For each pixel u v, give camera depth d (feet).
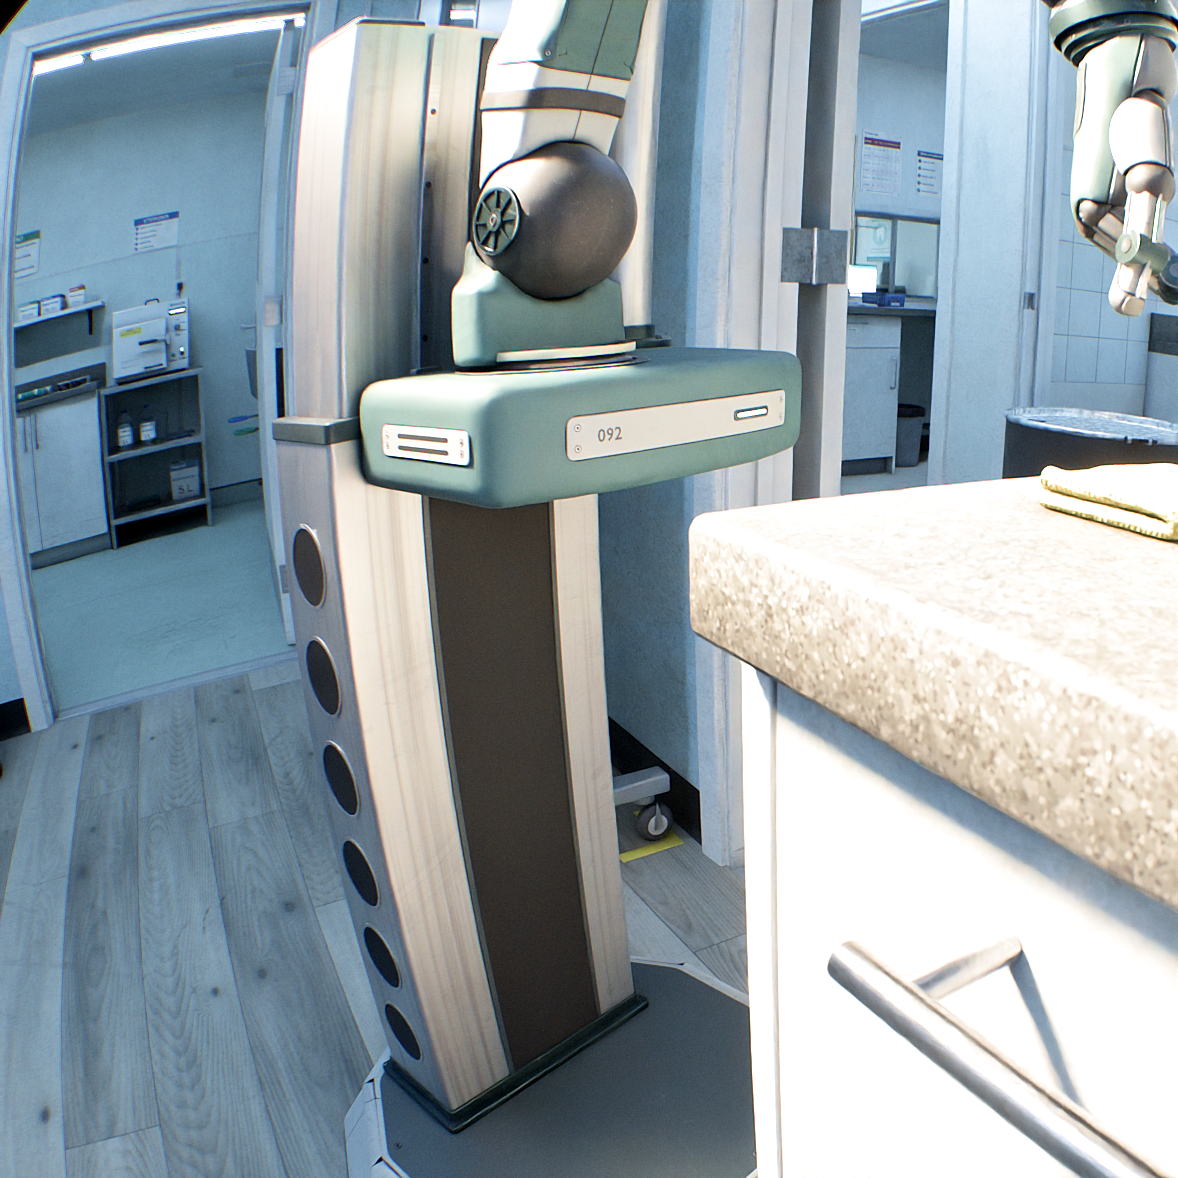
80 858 5.276
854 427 17.074
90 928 4.631
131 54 8.600
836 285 5.010
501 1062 3.008
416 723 2.467
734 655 0.997
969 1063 0.690
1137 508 1.015
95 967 4.327
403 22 1.742
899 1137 1.067
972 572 0.847
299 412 2.178
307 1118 3.739
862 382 16.833
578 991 3.253
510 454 1.841
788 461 5.243
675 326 5.175
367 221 1.915
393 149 1.889
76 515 12.594
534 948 3.033
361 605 2.233
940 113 17.786
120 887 5.070
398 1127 2.820
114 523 13.116
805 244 4.807
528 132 1.790
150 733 7.117
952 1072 0.700
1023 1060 0.865
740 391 2.239
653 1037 3.386
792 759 1.061
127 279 12.976
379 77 1.766
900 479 17.523
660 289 5.228
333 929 5.056
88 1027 3.882
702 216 4.642
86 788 6.143
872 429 17.325
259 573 11.625
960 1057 0.697
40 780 6.159
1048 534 0.993
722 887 5.795
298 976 4.635
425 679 2.459
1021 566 0.873
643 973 3.714
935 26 13.974
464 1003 2.823
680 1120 3.027
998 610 0.754
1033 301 8.753
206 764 6.699
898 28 14.230
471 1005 2.850
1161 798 0.608
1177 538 0.997
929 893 0.922
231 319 14.772
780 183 4.546
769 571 0.906
